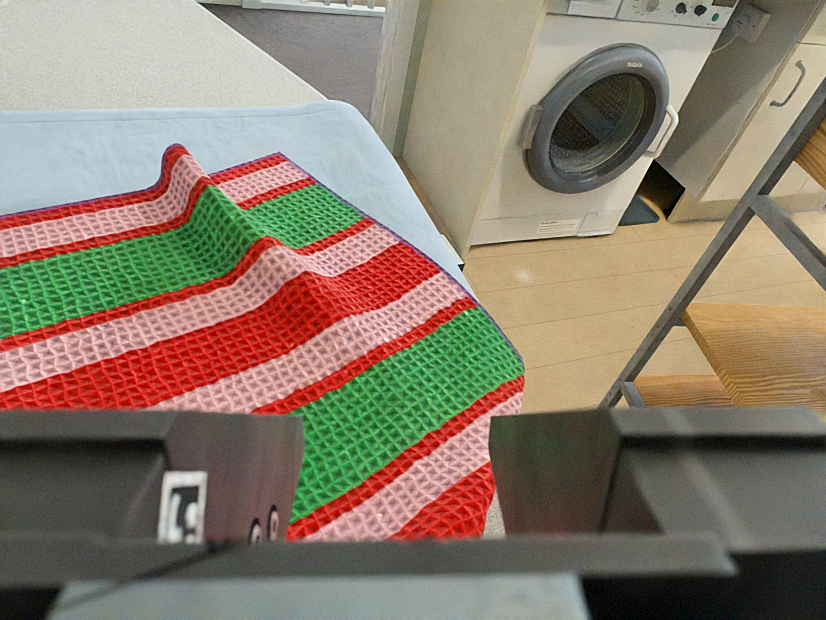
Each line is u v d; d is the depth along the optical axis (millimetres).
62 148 416
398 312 363
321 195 433
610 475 69
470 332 358
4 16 537
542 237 1981
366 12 3137
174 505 66
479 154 1677
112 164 414
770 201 905
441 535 246
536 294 1797
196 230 372
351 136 496
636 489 62
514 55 1457
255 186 423
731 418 68
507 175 1714
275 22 2850
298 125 501
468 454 290
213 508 80
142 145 437
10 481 59
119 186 399
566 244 2018
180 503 68
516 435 123
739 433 66
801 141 852
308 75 2524
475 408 316
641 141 1756
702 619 51
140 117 462
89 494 58
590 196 1915
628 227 2176
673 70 1652
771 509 59
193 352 312
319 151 478
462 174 1787
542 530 100
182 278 348
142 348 308
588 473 76
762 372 1021
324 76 2547
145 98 487
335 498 272
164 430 64
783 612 59
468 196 1770
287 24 2862
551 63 1489
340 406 309
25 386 279
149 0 624
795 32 1725
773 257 2233
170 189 391
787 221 870
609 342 1710
